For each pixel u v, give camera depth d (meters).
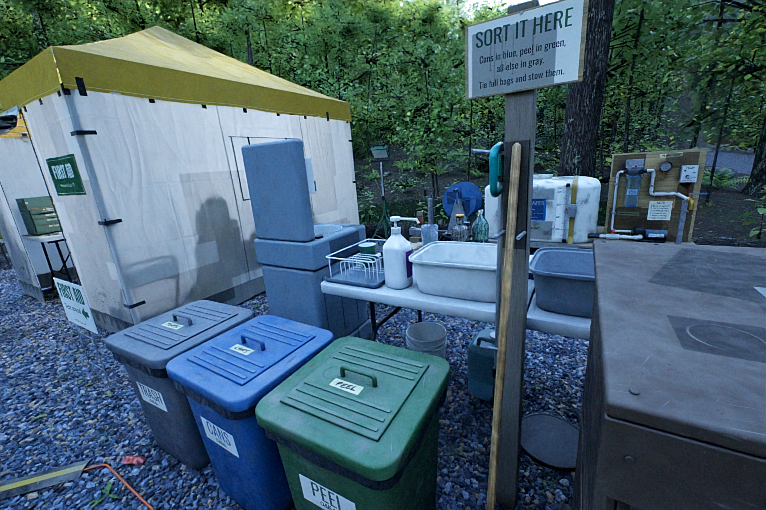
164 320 1.564
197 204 2.814
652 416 0.312
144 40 3.170
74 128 2.140
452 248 1.529
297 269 1.885
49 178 2.599
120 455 1.582
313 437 0.831
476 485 1.309
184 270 2.771
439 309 1.248
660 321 0.468
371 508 0.832
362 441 0.808
